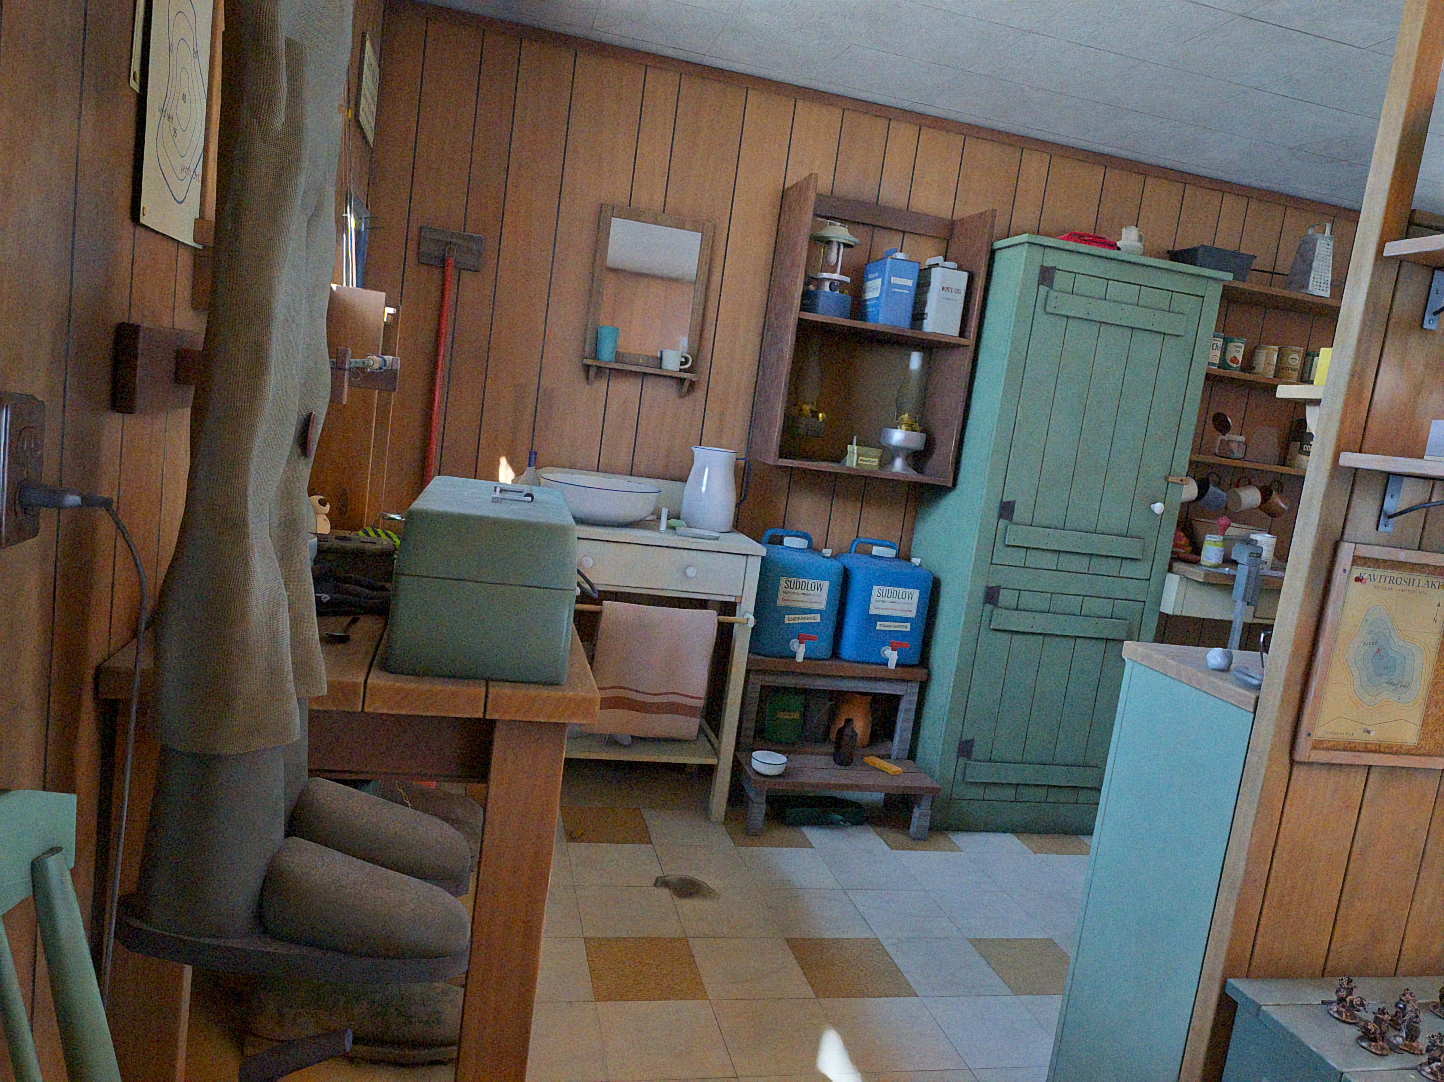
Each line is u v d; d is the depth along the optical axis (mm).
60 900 691
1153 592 3057
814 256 3092
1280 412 3567
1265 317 3493
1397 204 1327
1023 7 2250
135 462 1090
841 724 3139
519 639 1150
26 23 747
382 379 1861
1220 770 1509
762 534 3191
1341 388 1361
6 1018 642
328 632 1265
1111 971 1700
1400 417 1381
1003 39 2444
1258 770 1432
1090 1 2176
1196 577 2962
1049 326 2842
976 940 2384
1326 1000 1422
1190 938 1533
